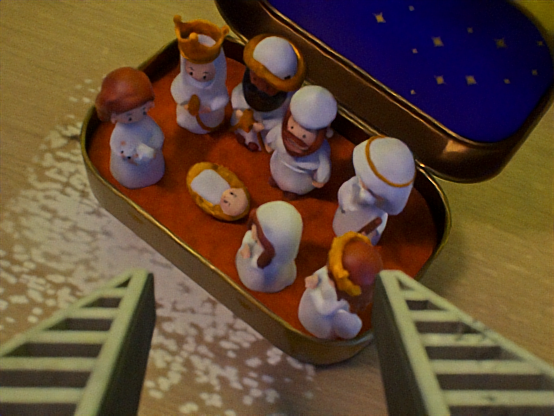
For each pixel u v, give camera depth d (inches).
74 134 10.13
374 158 7.84
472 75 8.76
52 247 9.32
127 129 8.57
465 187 10.52
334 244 7.47
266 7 10.14
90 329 5.32
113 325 5.15
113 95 8.02
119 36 10.97
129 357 5.02
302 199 9.40
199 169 9.13
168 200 9.16
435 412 4.21
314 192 9.47
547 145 11.04
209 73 8.71
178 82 9.11
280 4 9.99
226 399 8.77
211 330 9.09
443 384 4.69
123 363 4.81
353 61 9.84
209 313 9.22
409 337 5.04
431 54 8.94
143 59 10.84
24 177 9.75
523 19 7.86
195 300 9.24
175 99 9.19
